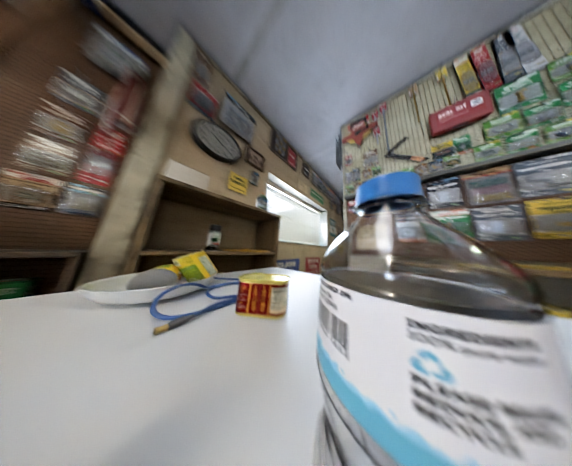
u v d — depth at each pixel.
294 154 1.677
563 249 0.517
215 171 0.871
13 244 0.477
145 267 0.587
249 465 0.066
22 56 0.517
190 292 0.285
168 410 0.087
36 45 0.541
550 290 0.528
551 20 0.647
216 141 0.862
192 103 0.790
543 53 0.643
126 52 0.702
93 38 0.655
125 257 0.536
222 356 0.132
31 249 0.490
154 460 0.067
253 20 0.745
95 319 0.188
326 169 2.084
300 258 1.598
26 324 0.171
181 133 0.738
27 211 0.500
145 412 0.086
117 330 0.166
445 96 0.858
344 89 1.047
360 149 1.178
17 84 0.506
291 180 1.590
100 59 0.630
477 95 0.713
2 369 0.111
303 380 0.111
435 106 0.882
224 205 0.713
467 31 0.756
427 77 0.939
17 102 0.503
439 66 0.900
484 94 0.698
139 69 0.735
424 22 0.732
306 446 0.074
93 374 0.109
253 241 1.066
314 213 2.360
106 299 0.205
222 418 0.084
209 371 0.116
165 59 0.821
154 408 0.088
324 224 2.435
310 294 0.327
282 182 1.475
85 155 0.609
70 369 0.113
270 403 0.093
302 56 0.877
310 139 1.531
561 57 0.604
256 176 1.132
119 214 0.533
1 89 0.483
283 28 0.768
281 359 0.131
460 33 0.764
